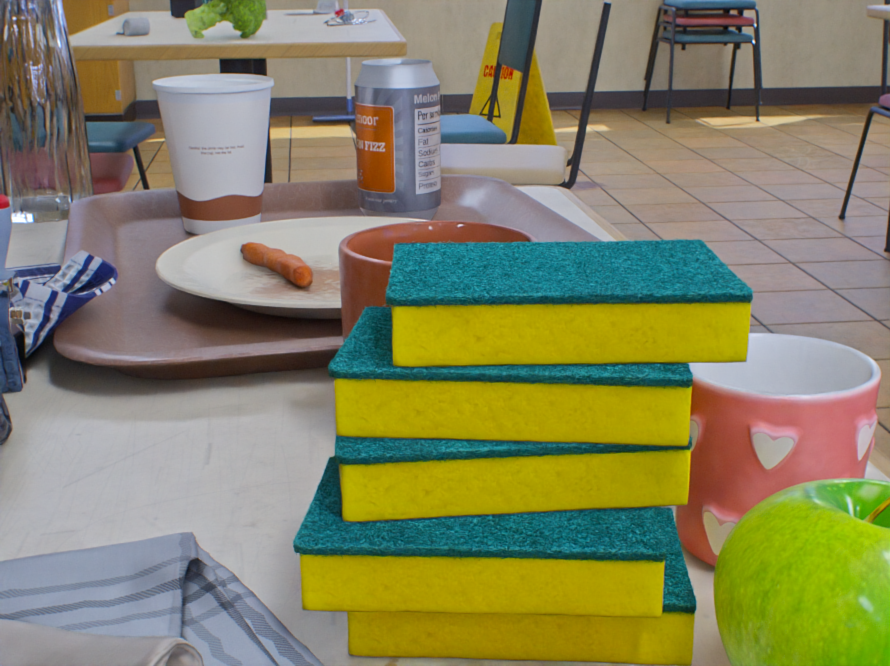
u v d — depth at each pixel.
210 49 2.705
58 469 0.565
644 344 0.400
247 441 0.595
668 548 0.439
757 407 0.438
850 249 4.132
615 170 5.505
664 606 0.403
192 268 0.823
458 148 3.285
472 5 7.126
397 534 0.397
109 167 3.045
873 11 3.824
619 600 0.392
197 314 0.781
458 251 0.445
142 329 0.752
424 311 0.394
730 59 7.382
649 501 0.412
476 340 0.398
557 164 3.058
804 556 0.345
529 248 0.449
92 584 0.446
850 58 7.460
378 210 1.001
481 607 0.395
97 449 0.587
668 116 6.806
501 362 0.400
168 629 0.417
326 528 0.399
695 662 0.414
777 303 3.543
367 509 0.402
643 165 5.617
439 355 0.398
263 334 0.742
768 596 0.347
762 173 5.418
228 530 0.507
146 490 0.543
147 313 0.784
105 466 0.568
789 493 0.371
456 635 0.413
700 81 7.401
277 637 0.417
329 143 6.250
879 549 0.339
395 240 0.611
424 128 0.985
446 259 0.434
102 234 0.951
